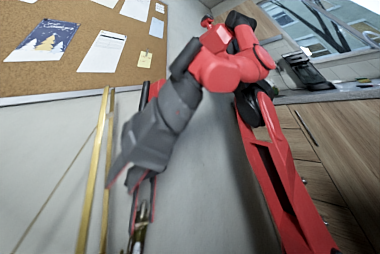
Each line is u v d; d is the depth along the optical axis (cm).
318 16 408.8
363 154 59.1
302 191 31.3
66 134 32.0
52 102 33.2
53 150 29.3
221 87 19.6
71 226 25.9
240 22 51.9
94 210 29.0
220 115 86.0
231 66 20.8
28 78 31.9
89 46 47.0
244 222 55.3
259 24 147.8
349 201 56.2
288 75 125.3
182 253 35.7
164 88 20.7
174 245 35.4
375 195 53.2
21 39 34.8
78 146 32.4
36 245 22.6
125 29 64.4
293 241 27.0
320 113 73.6
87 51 45.5
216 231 45.2
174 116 17.3
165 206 38.6
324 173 63.6
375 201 52.6
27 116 29.2
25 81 31.3
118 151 37.6
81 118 35.6
